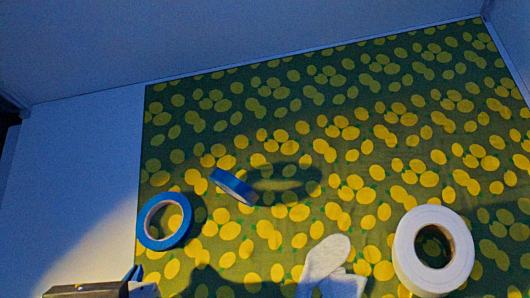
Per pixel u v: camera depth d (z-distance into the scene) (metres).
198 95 1.170
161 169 1.049
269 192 1.014
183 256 0.934
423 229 0.896
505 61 1.232
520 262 0.923
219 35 1.123
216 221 0.976
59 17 0.947
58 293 0.686
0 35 0.946
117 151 1.077
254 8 1.076
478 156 1.064
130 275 0.825
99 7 0.953
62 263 0.928
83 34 1.004
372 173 1.040
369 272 0.913
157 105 1.153
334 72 1.212
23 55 1.010
